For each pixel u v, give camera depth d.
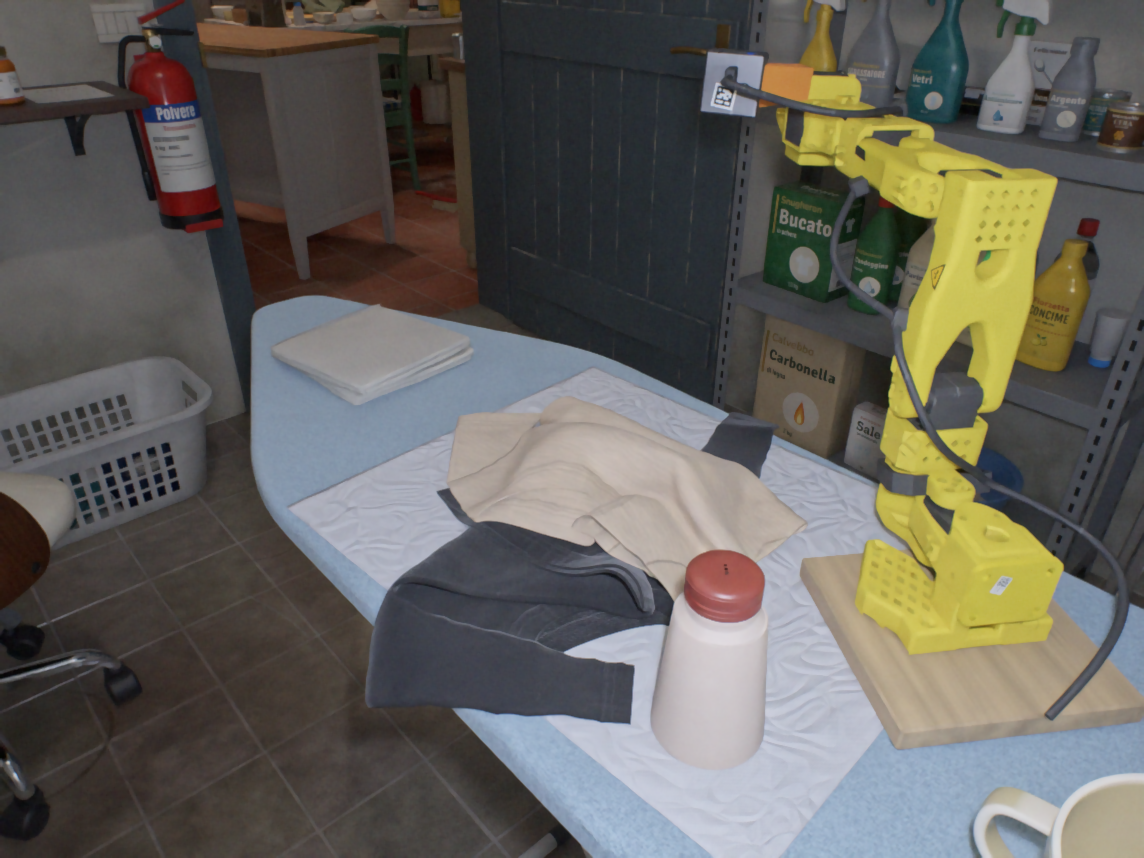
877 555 0.530
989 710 0.442
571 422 0.642
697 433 0.722
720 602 0.385
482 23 2.717
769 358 2.150
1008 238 0.438
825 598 0.518
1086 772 0.429
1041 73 1.559
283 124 3.208
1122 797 0.340
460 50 3.210
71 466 1.882
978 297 0.452
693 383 2.507
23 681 1.459
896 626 0.486
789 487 0.652
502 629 0.510
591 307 2.722
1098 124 1.504
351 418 0.743
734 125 2.083
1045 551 0.448
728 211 2.188
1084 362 1.667
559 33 2.409
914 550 0.523
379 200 3.785
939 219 0.448
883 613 0.491
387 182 3.799
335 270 3.635
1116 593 1.553
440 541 0.591
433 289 3.442
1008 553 0.444
